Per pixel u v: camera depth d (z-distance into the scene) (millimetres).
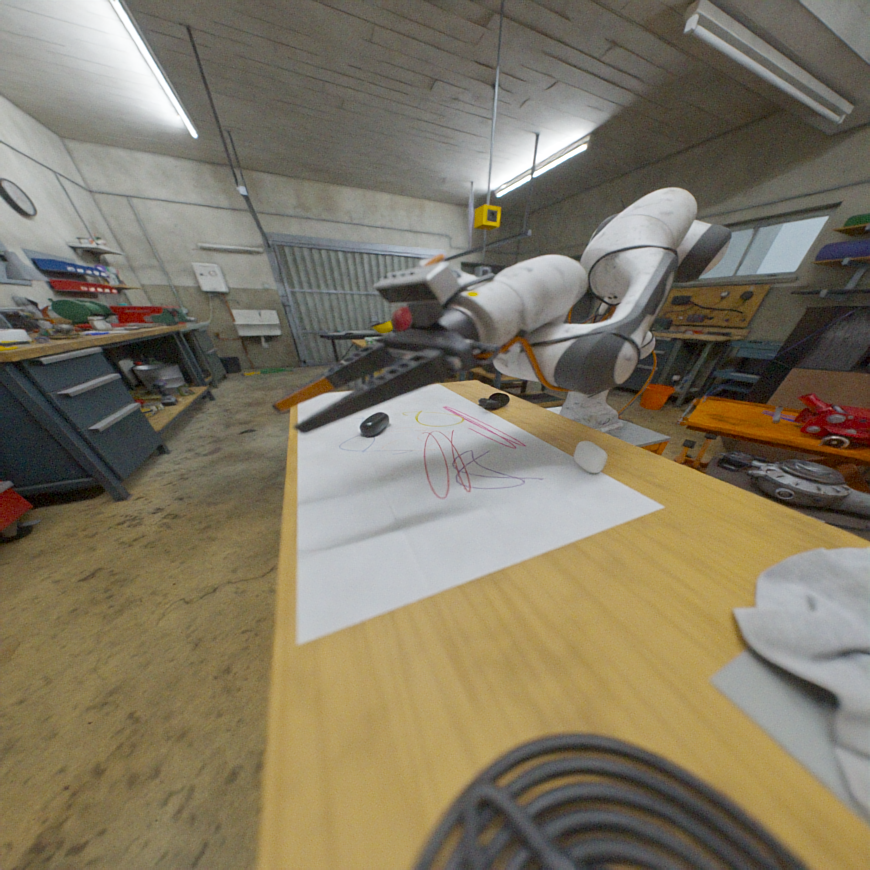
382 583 234
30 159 2323
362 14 1551
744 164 2449
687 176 2796
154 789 572
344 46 1742
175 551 1125
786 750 148
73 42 1750
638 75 1914
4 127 2159
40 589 966
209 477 1615
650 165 3039
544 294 302
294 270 3990
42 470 1255
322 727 154
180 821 537
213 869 492
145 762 605
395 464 415
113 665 767
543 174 3314
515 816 119
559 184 3566
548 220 4335
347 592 227
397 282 242
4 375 1032
